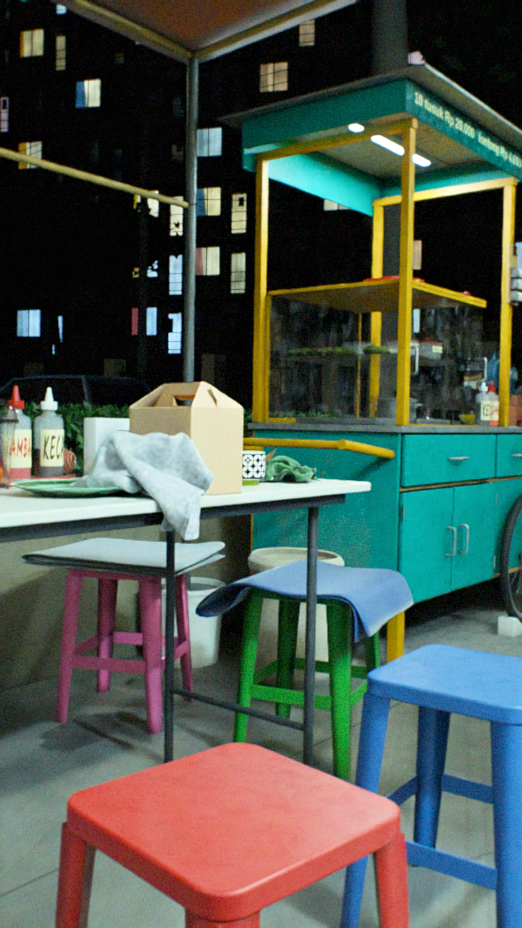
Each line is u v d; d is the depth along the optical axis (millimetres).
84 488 1353
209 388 1516
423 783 1654
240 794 966
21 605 2761
